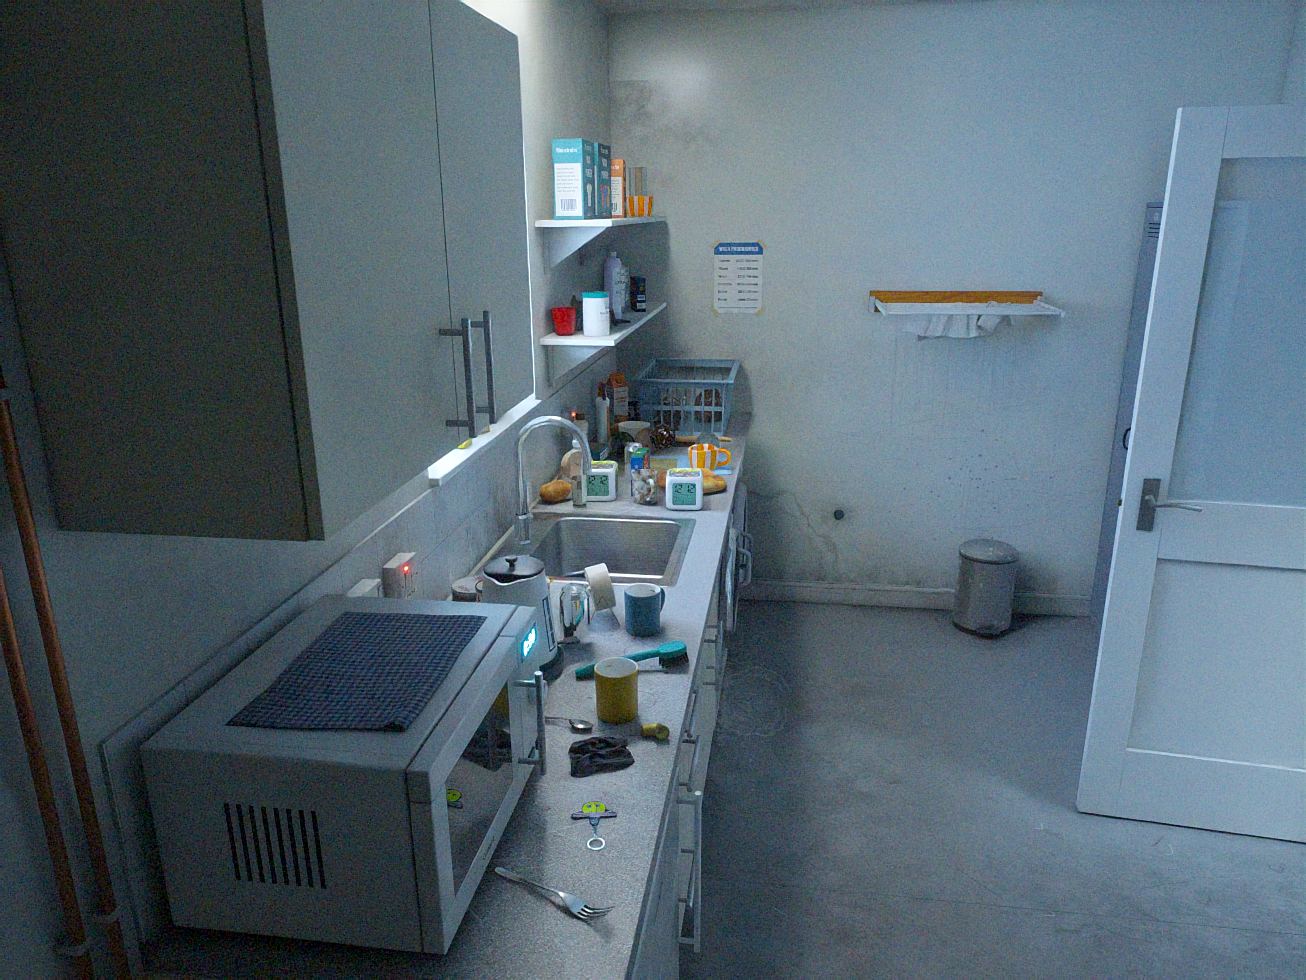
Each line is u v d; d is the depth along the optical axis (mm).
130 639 1155
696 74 3849
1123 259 3815
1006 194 3809
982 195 3823
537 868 1318
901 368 4072
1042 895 2550
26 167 918
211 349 945
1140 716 2767
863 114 3800
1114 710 2767
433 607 1506
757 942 2395
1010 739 3294
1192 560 2591
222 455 979
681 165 3961
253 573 1418
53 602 1031
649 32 3829
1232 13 3513
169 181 901
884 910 2500
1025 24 3623
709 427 3918
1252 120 2266
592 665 1846
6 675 972
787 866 2670
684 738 2138
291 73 893
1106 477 4079
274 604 1479
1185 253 2382
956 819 2868
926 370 4059
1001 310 3586
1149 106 3642
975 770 3115
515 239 1625
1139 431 2530
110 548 1115
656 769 1547
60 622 1042
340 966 1150
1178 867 2652
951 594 4330
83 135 900
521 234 1660
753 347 4140
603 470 2923
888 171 3849
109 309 949
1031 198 3799
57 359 974
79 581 1068
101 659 1107
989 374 4025
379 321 1103
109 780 1117
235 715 1186
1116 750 2801
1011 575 4011
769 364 4152
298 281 920
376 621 1449
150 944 1187
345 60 998
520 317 1672
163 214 911
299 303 923
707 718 2805
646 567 2806
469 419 1318
